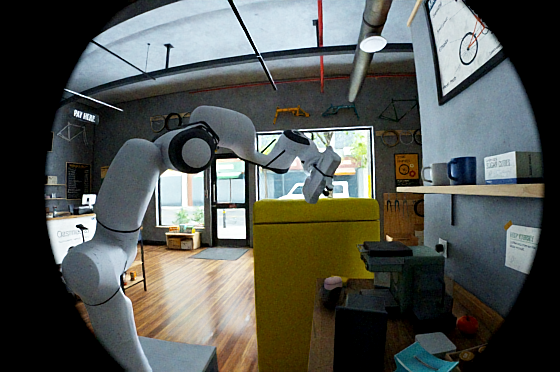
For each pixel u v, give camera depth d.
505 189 0.360
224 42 3.620
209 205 5.292
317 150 0.805
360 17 3.072
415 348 0.425
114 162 0.432
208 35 3.396
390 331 0.673
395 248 0.780
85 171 5.566
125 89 4.975
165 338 1.825
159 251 4.780
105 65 3.790
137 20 2.429
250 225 5.149
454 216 0.883
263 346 1.301
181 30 3.196
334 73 4.834
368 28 2.256
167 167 0.516
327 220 1.358
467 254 0.782
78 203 5.329
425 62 1.066
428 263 0.735
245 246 5.264
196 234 5.093
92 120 3.804
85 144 5.528
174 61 4.059
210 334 1.944
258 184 5.235
